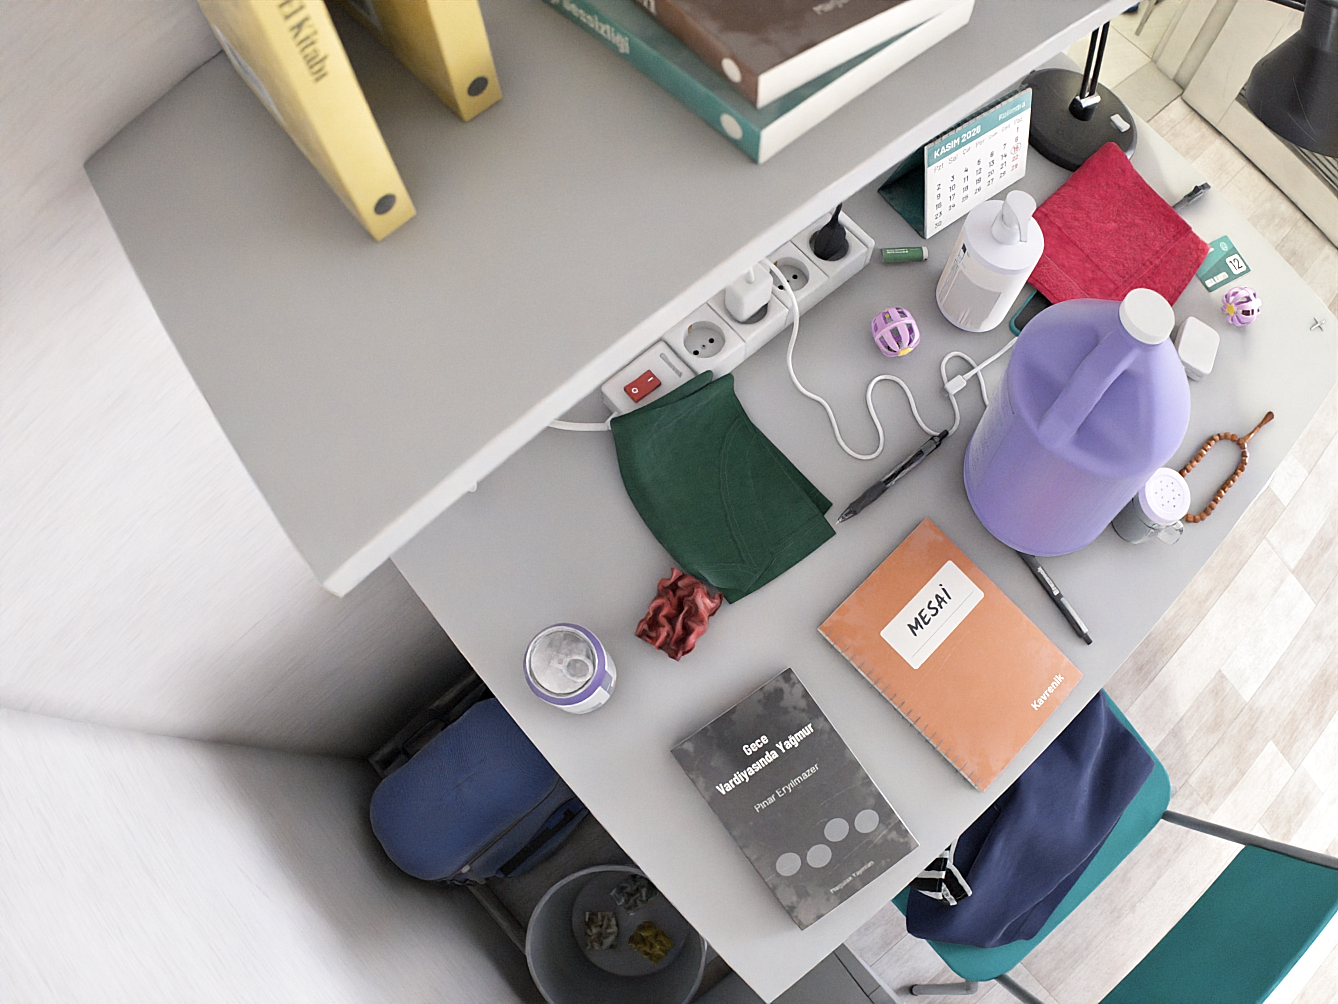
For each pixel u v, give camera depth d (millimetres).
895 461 866
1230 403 886
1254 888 797
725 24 289
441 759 1108
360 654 1067
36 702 595
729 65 292
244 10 203
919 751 792
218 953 618
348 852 1059
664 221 309
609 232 307
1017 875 1016
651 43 308
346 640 1002
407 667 1234
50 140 302
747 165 315
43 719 611
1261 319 916
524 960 1329
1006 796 1022
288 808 991
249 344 297
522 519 851
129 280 405
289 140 323
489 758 1105
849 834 753
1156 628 1570
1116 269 912
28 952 401
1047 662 802
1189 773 1494
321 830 1034
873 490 844
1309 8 560
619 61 330
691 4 292
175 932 583
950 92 327
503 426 288
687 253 305
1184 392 630
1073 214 930
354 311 300
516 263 304
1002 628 811
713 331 877
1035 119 957
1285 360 902
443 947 1086
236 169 320
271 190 316
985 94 339
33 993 377
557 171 315
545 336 297
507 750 1109
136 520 556
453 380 293
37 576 504
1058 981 1395
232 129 326
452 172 316
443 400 291
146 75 320
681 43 308
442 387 292
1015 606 817
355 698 1174
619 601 830
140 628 653
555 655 704
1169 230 928
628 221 309
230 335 299
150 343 452
